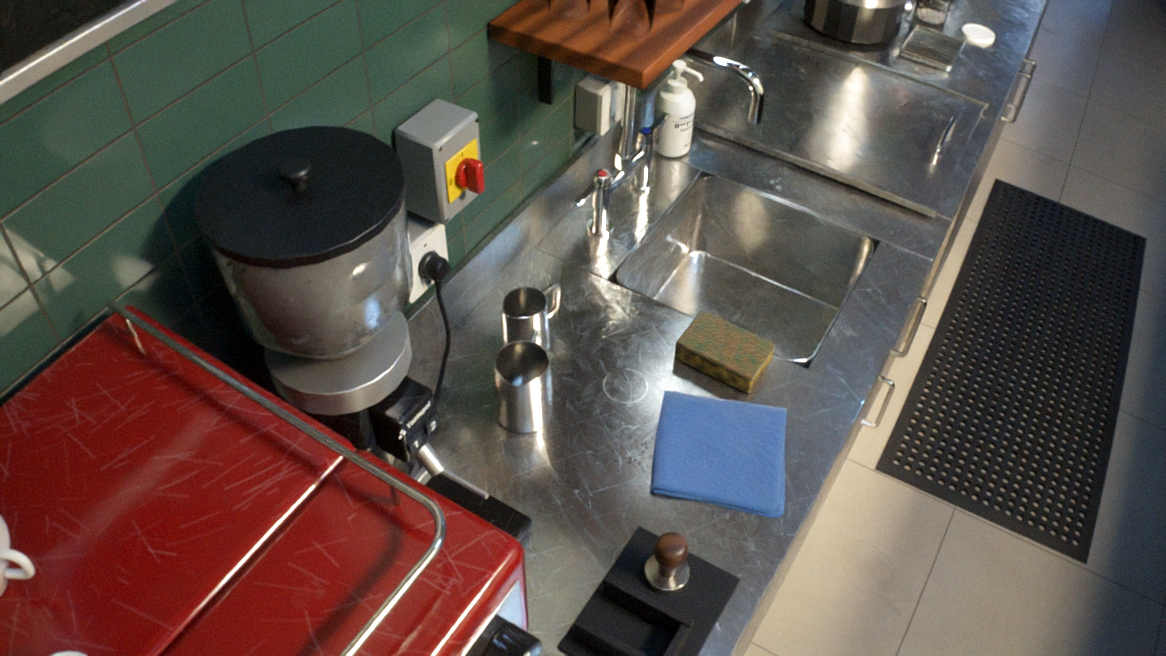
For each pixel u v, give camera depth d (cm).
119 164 77.3
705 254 185.5
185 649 57.7
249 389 69.4
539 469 125.3
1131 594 208.6
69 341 79.7
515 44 119.2
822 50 205.0
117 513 64.8
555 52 116.4
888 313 148.2
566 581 113.6
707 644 108.1
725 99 189.5
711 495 122.5
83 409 71.4
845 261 167.9
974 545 219.1
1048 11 429.7
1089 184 327.0
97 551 62.4
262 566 62.5
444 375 136.4
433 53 112.2
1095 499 227.7
